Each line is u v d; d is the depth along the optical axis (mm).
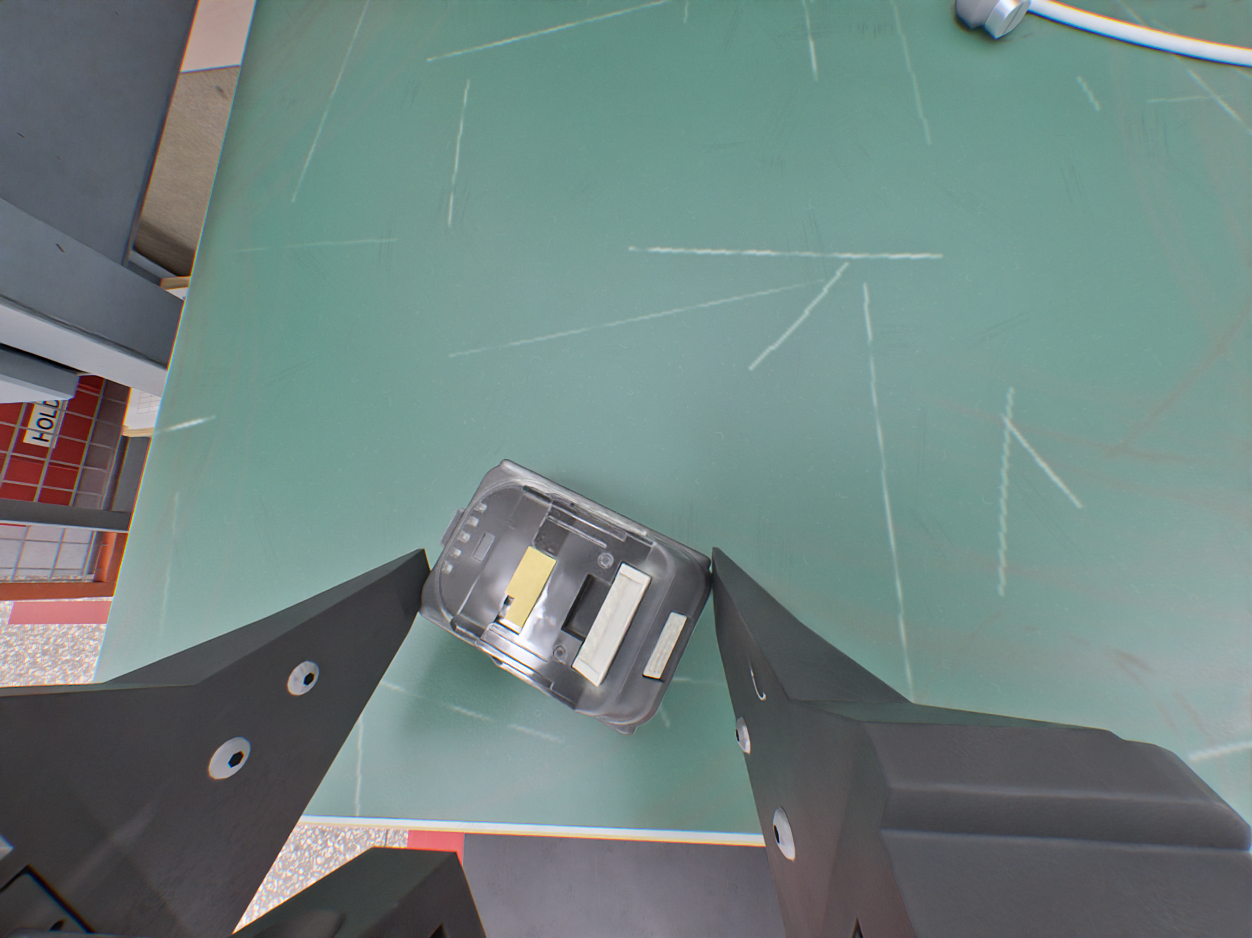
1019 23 175
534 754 134
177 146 792
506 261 175
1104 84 165
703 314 161
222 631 153
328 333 176
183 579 159
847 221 163
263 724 83
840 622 134
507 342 167
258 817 83
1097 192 156
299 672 88
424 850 52
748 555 141
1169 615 126
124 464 921
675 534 145
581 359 162
